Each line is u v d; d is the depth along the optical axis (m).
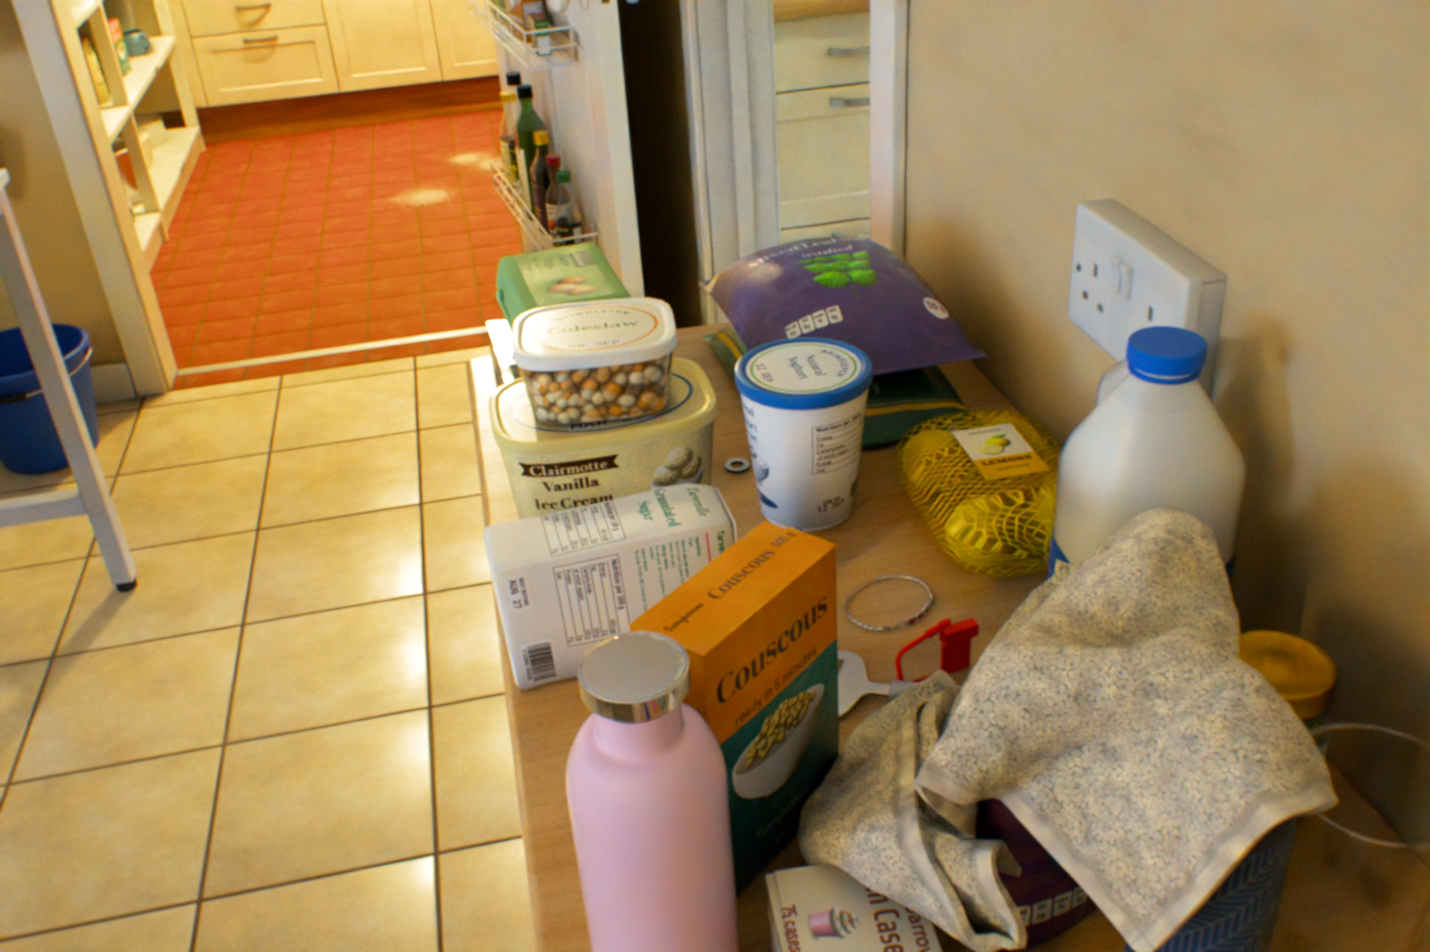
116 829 2.000
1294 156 0.687
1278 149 0.700
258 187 4.689
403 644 2.353
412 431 3.046
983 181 1.103
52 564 2.646
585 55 2.275
